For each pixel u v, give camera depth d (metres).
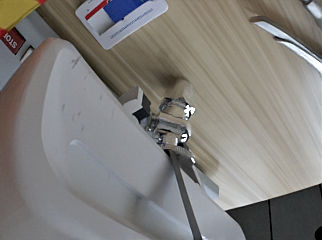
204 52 0.189
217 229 0.155
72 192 0.055
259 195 0.348
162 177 0.118
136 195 0.096
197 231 0.099
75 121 0.073
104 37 0.169
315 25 0.170
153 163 0.115
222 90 0.216
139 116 0.154
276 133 0.256
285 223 1.460
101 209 0.066
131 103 0.135
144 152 0.111
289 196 1.559
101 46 0.180
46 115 0.055
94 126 0.083
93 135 0.081
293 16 0.166
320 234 1.086
